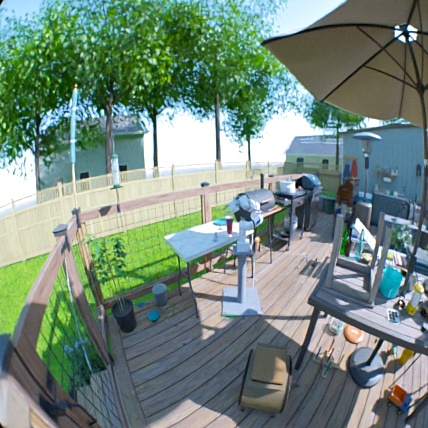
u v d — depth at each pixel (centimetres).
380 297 70.2
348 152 441.6
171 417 79.6
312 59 75.8
